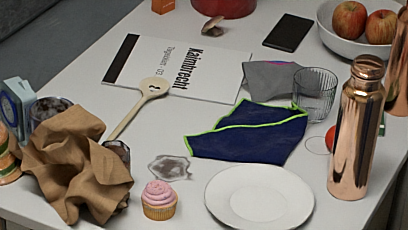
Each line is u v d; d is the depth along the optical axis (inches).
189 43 84.71
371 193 71.31
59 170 68.02
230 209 68.52
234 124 75.62
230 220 67.14
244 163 73.02
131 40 84.48
